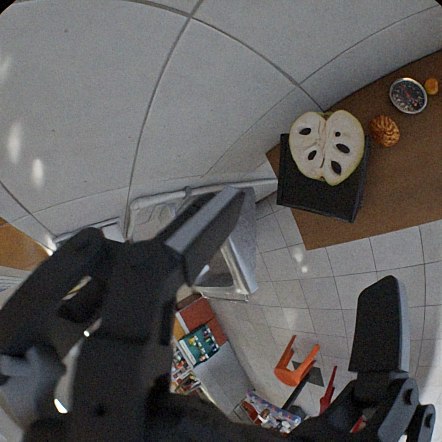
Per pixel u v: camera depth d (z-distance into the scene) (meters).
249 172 0.552
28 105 0.057
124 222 0.488
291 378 1.272
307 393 1.840
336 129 0.148
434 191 0.168
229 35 0.088
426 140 0.145
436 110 0.103
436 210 0.175
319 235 0.395
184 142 0.249
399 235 0.712
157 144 0.223
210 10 0.057
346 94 0.212
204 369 2.643
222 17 0.066
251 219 0.714
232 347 3.077
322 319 1.337
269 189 1.024
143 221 0.574
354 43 0.089
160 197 0.399
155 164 0.275
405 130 0.169
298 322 1.571
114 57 0.071
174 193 0.424
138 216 0.499
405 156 0.190
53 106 0.078
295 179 0.256
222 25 0.074
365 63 0.123
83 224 0.341
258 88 0.175
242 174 0.541
